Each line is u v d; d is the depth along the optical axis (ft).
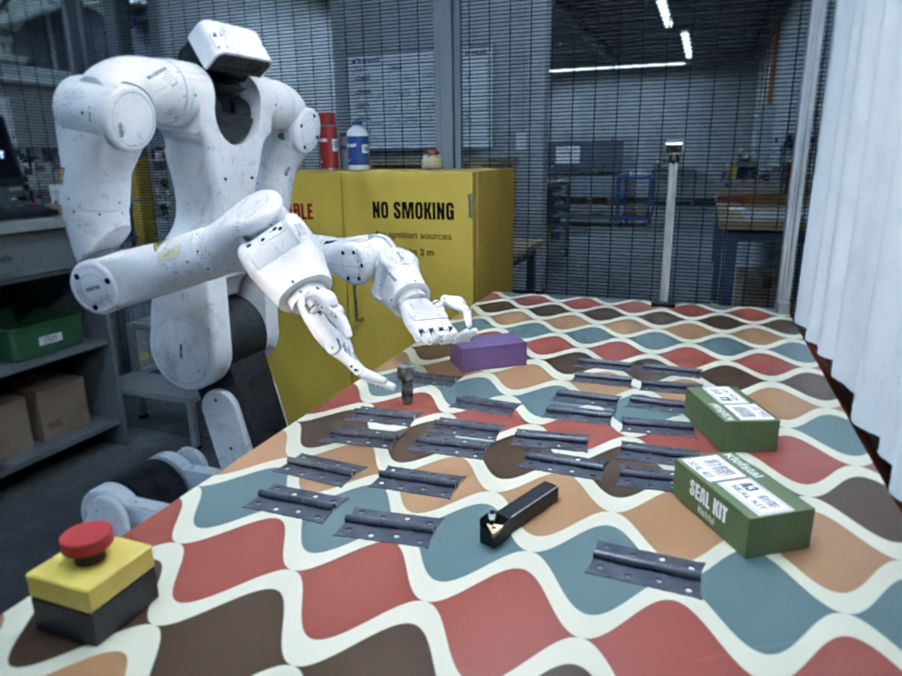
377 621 1.801
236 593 1.924
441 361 4.099
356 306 6.918
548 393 3.524
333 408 3.345
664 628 1.763
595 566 2.026
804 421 3.118
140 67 3.102
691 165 49.477
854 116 3.758
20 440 7.635
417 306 3.786
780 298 5.275
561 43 41.023
